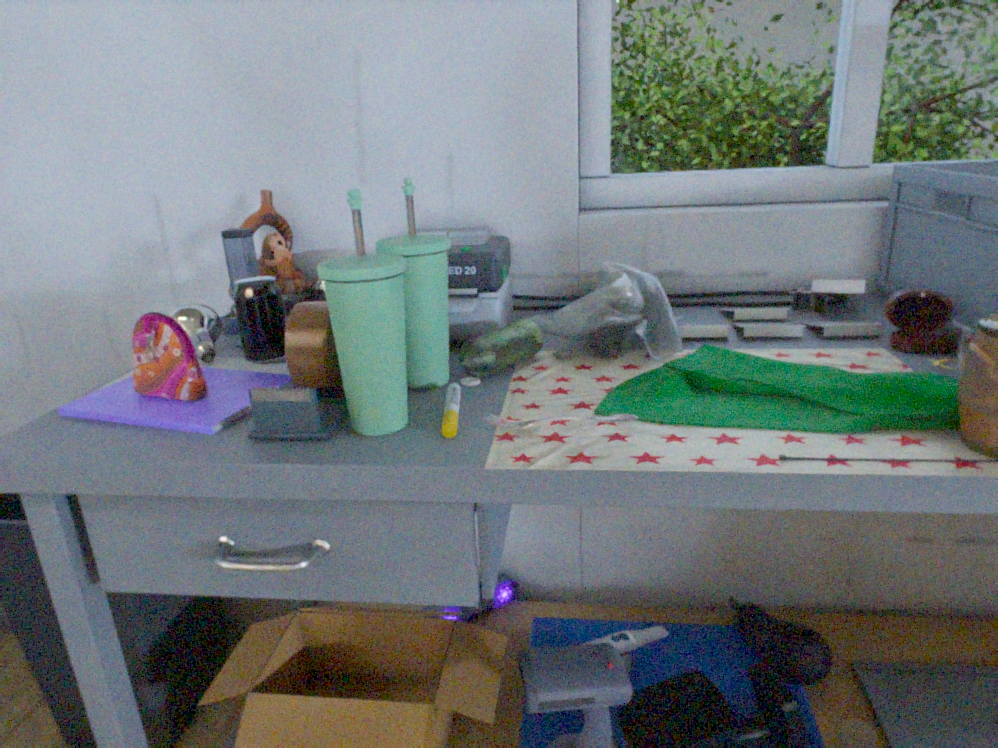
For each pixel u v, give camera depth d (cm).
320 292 125.8
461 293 101.5
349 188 130.7
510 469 66.6
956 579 142.1
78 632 84.5
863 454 65.6
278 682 120.5
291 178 131.5
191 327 103.9
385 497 69.3
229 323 116.1
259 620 168.2
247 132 129.6
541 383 87.8
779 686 110.5
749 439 69.8
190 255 139.1
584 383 87.1
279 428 74.1
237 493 71.3
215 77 127.0
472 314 102.6
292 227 134.6
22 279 145.5
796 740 109.7
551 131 123.0
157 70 127.9
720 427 72.9
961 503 62.2
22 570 125.5
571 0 115.8
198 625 148.7
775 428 71.6
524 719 121.7
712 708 107.3
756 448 67.9
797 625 124.2
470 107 123.3
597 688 97.3
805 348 96.3
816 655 118.9
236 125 129.4
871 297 120.9
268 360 100.0
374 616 126.7
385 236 133.0
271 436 74.4
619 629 142.2
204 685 152.4
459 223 130.4
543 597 155.9
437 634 126.2
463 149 125.9
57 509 79.1
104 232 139.7
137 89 129.5
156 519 77.4
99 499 77.5
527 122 123.0
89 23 126.6
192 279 140.8
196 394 84.5
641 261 128.6
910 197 110.1
